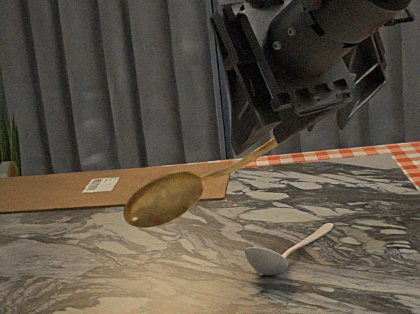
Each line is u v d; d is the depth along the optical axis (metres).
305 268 0.996
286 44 0.608
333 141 3.489
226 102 3.453
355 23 0.561
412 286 0.919
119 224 1.215
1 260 1.120
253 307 0.909
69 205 1.313
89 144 3.514
